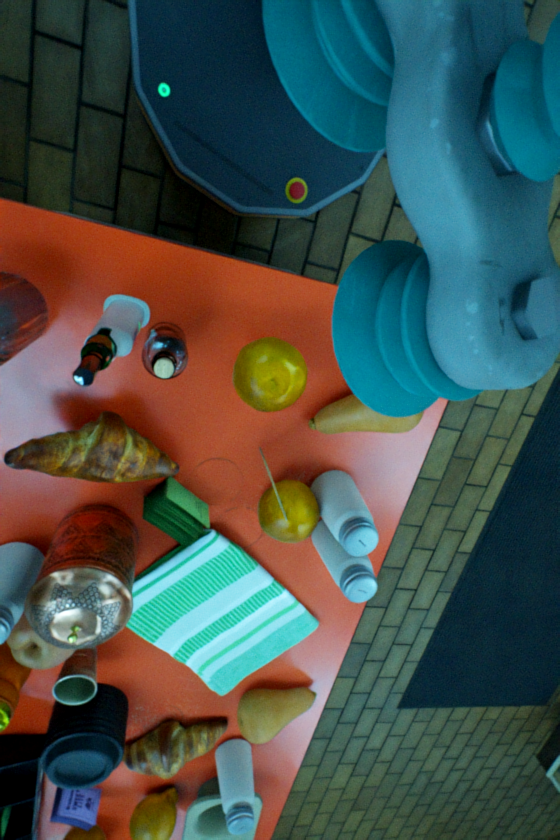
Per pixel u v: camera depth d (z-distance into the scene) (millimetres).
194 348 466
